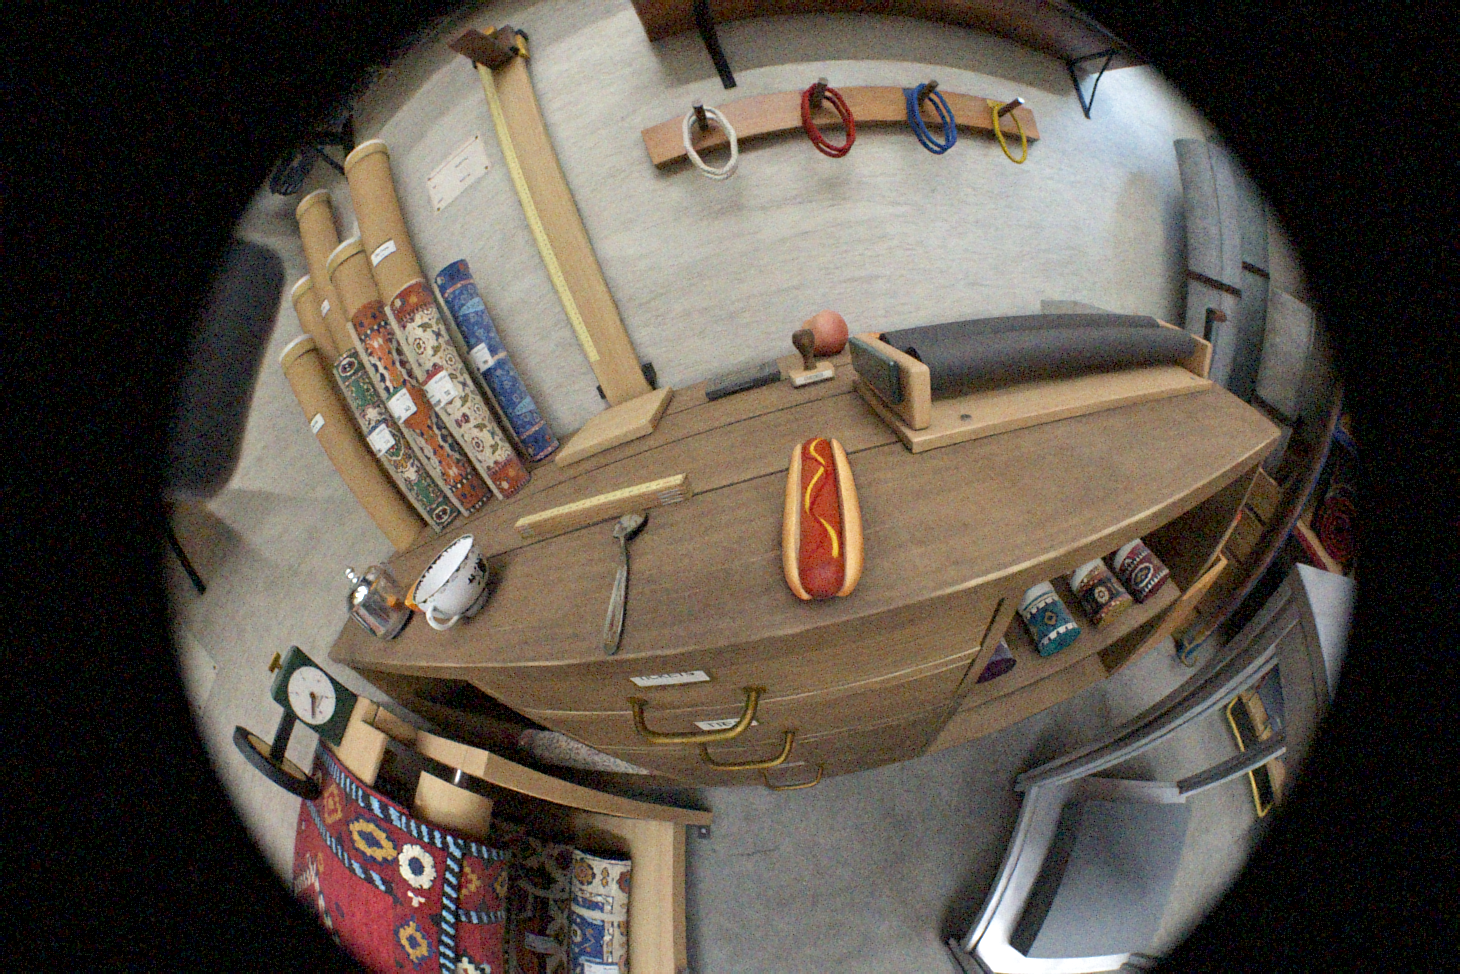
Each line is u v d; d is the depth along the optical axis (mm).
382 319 277
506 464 468
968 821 502
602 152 334
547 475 499
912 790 613
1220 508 216
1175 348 190
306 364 246
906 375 234
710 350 606
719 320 570
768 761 313
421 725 518
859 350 303
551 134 283
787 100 281
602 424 540
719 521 265
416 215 293
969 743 649
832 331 484
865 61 218
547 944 238
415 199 266
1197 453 142
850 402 368
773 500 266
